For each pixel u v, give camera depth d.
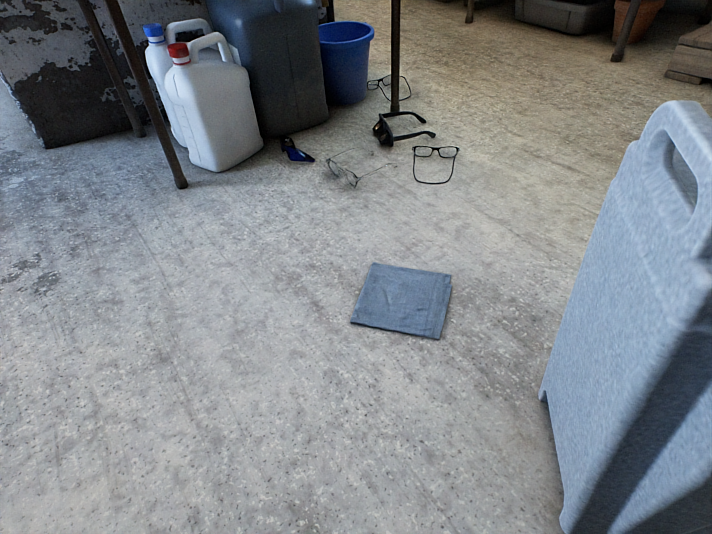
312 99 1.401
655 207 0.392
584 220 1.034
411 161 1.268
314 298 0.904
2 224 1.140
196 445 0.699
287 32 1.261
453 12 2.189
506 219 1.054
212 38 1.181
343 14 2.284
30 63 1.291
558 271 0.922
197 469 0.673
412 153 1.299
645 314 0.389
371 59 1.843
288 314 0.877
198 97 1.143
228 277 0.964
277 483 0.651
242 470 0.667
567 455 0.572
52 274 1.001
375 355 0.795
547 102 1.465
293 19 1.253
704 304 0.331
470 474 0.645
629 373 0.412
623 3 1.669
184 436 0.711
